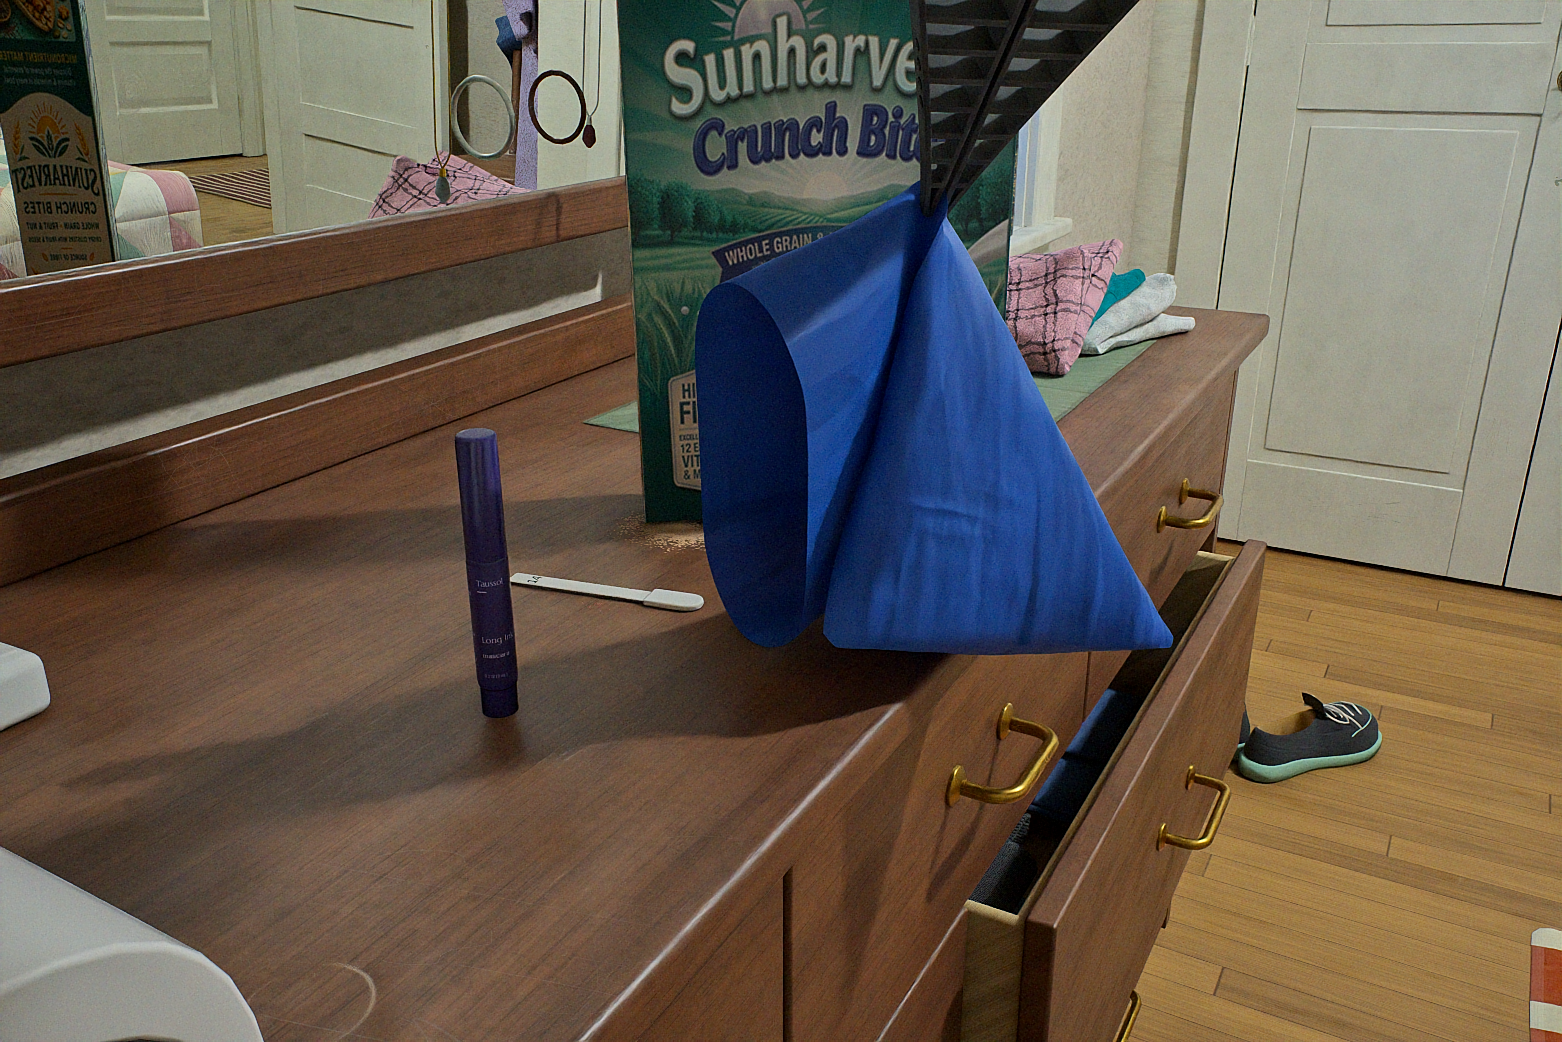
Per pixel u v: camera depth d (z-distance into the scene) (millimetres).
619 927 409
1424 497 2694
